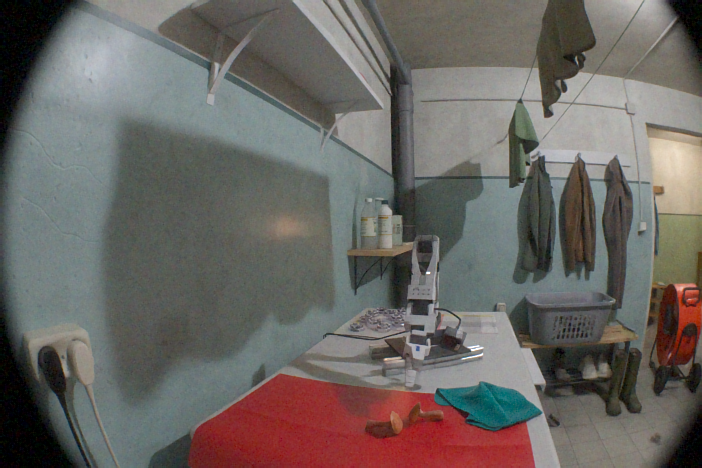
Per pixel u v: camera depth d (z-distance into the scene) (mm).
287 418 502
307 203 1113
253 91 787
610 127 1988
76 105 322
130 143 446
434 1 1492
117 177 426
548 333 1828
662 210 3138
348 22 1447
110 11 330
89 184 371
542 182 2080
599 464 1076
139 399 434
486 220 2286
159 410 474
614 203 1942
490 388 565
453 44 1967
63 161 317
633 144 1932
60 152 309
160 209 527
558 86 741
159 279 522
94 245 384
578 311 1756
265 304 868
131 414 407
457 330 623
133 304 458
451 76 2327
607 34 1418
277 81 896
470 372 693
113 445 345
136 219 472
